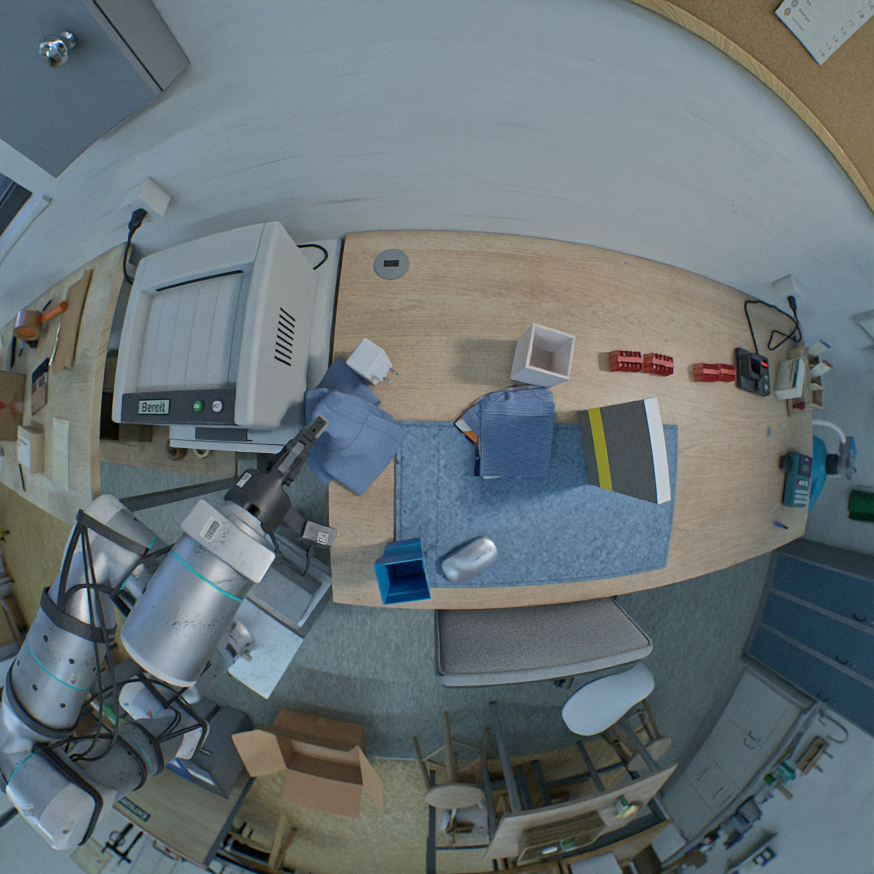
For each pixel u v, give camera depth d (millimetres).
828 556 792
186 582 211
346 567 558
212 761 766
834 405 982
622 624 468
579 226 522
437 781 1224
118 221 358
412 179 435
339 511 562
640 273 576
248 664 678
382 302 576
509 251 578
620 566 548
